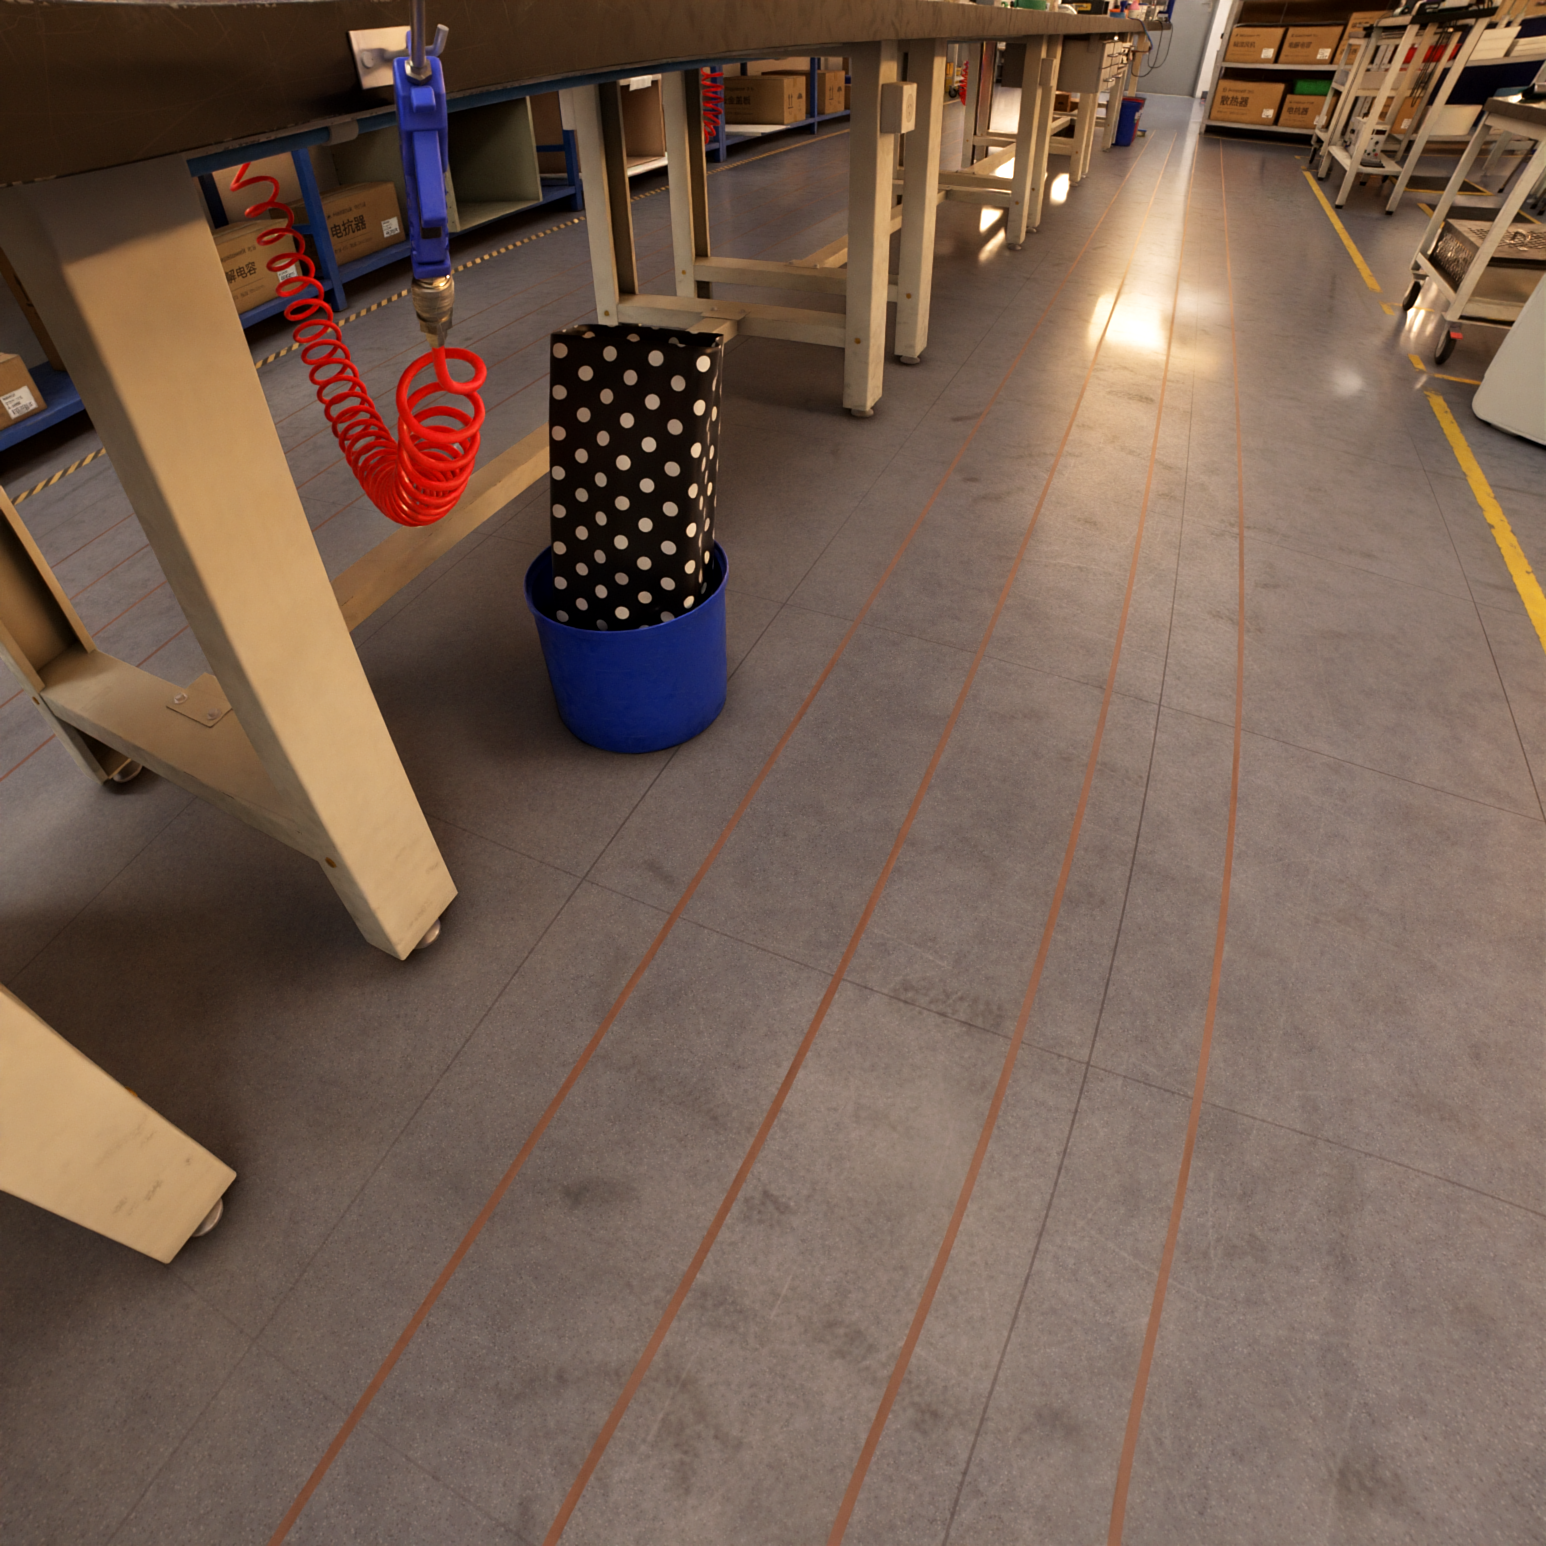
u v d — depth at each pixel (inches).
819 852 38.70
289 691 24.91
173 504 19.37
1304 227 139.80
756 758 42.96
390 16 13.25
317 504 64.79
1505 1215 25.06
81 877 38.59
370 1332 24.65
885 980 33.99
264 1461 21.84
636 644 38.39
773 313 68.40
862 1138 29.42
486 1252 26.74
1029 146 103.55
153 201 16.23
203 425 19.41
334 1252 26.52
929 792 40.95
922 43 58.91
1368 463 66.17
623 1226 27.44
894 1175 28.38
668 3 19.95
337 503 64.60
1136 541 56.36
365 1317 24.99
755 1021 32.96
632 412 35.07
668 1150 29.38
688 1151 29.34
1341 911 34.64
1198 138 240.77
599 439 36.07
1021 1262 25.84
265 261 95.35
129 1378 23.32
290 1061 31.82
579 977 34.58
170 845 40.03
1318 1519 20.06
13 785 43.52
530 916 36.76
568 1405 23.22
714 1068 31.62
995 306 93.92
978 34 45.87
